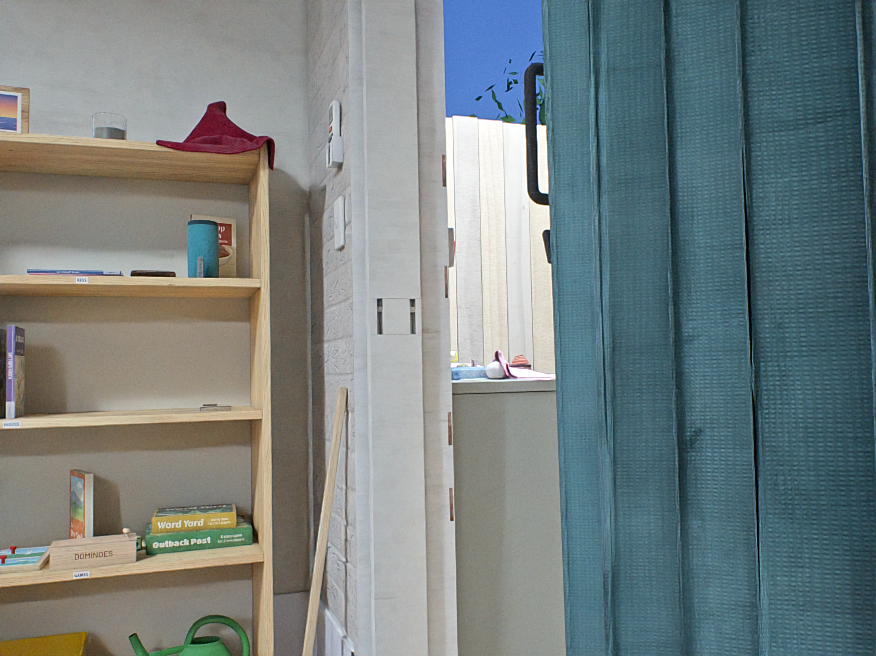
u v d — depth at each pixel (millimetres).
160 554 1884
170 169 2022
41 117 2065
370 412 1722
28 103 1908
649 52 511
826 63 377
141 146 1838
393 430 1731
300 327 2256
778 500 376
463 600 1888
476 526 1909
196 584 2105
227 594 2130
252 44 2256
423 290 1803
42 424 1738
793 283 378
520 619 1933
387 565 1710
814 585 371
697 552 441
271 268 2239
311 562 2229
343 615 1857
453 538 1793
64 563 1754
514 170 2950
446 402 1806
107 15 2133
